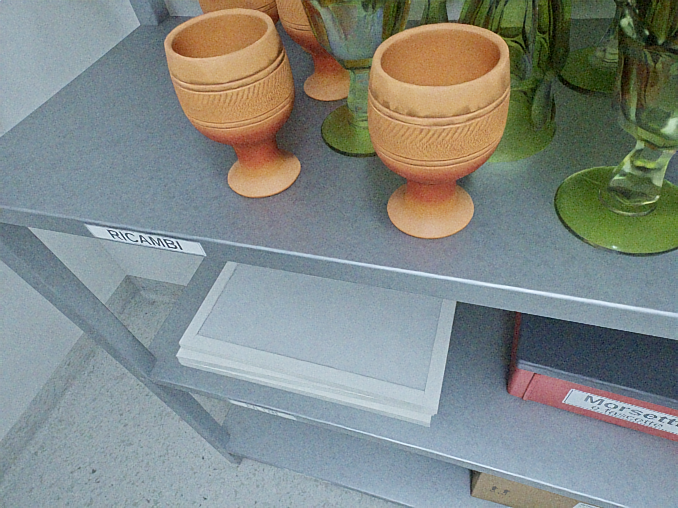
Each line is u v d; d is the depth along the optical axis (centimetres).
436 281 32.3
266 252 35.9
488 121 25.9
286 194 39.6
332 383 66.7
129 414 132.2
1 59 91.6
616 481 59.2
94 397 137.1
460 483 98.3
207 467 120.0
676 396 53.7
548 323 61.4
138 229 38.9
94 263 140.5
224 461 120.4
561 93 44.6
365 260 33.7
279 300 77.5
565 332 60.3
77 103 54.3
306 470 103.4
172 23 67.0
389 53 28.8
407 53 30.1
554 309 30.9
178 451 123.6
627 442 62.0
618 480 59.2
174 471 120.3
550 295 30.0
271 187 39.5
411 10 61.4
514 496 87.7
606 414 61.6
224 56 29.4
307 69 53.7
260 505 112.6
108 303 148.2
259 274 81.8
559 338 59.9
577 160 38.1
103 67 59.9
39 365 128.0
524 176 37.6
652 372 55.8
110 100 54.0
